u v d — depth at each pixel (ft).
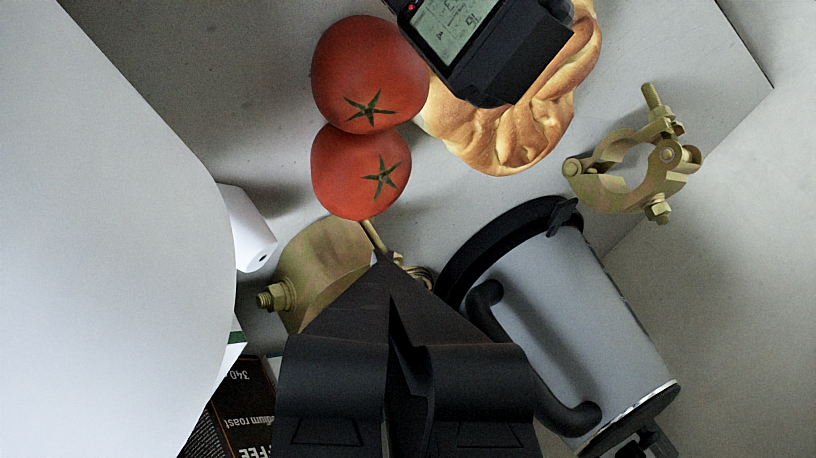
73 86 0.497
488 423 0.379
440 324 0.468
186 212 0.649
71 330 0.478
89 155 0.498
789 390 2.342
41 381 0.461
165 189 0.615
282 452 0.340
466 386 0.377
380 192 1.232
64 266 0.464
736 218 2.531
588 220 2.420
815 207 2.340
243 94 1.111
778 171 2.439
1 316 0.415
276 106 1.174
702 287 2.597
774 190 2.444
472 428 0.373
